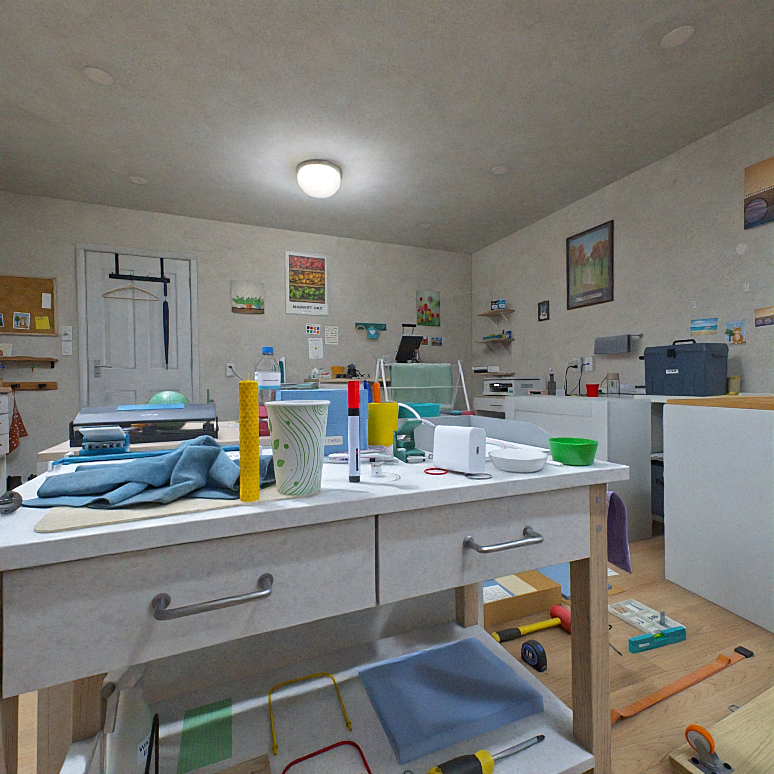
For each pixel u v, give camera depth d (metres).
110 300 3.600
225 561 0.440
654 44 1.936
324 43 1.893
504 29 1.832
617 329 3.223
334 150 2.746
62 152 2.778
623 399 2.267
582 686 0.666
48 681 0.385
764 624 1.477
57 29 1.833
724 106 2.385
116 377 3.618
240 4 1.704
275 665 0.878
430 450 0.798
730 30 1.876
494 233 4.322
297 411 0.480
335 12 1.739
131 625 0.409
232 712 0.739
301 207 3.630
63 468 0.622
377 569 0.512
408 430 0.736
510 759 0.645
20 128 2.527
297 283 4.192
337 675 0.824
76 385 3.509
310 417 0.487
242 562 0.447
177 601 0.424
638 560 2.016
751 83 2.210
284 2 1.695
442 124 2.483
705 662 1.305
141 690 0.634
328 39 1.871
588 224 3.458
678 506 1.766
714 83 2.200
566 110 2.378
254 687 0.797
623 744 1.017
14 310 3.343
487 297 4.719
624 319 3.168
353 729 0.699
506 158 2.871
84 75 2.094
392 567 0.514
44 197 3.422
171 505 0.459
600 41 1.909
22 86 2.178
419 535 0.529
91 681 0.696
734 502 1.556
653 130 2.589
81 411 0.819
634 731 1.053
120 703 0.618
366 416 0.794
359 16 1.758
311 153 2.780
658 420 2.702
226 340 3.950
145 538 0.402
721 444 1.595
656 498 2.559
